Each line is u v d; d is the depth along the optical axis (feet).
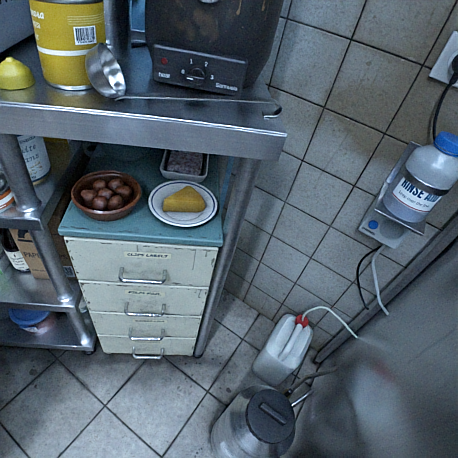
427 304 1.853
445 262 1.934
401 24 1.672
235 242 2.055
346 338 3.131
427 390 1.330
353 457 1.580
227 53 1.463
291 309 3.752
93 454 2.736
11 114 1.248
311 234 2.937
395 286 2.440
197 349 3.416
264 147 1.445
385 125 2.037
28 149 1.746
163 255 2.037
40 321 2.897
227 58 1.432
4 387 2.993
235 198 1.767
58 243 2.256
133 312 2.417
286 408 2.134
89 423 2.923
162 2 1.363
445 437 1.032
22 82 1.299
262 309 4.115
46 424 2.838
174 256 2.056
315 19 1.923
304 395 3.172
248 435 2.077
